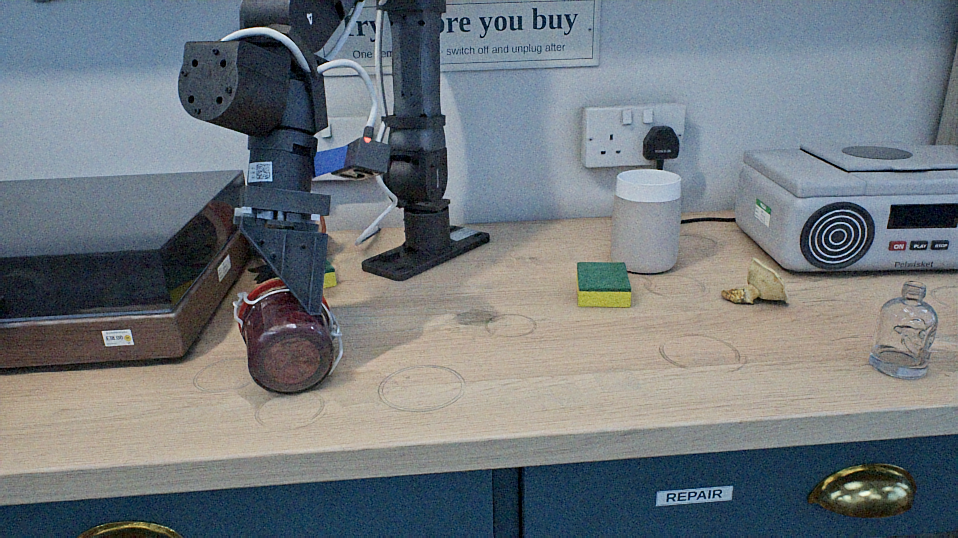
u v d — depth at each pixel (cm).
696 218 101.2
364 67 94.3
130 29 90.7
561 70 97.0
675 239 81.7
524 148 100.7
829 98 101.6
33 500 51.8
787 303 74.1
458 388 59.8
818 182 76.6
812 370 60.9
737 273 82.4
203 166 98.0
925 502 62.9
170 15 90.5
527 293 78.7
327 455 52.4
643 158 99.2
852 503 59.4
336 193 101.0
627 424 54.0
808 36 98.0
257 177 58.5
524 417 55.4
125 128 95.2
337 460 52.6
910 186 76.1
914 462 61.1
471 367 63.2
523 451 53.7
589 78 97.8
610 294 73.8
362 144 57.4
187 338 65.9
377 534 59.3
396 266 85.0
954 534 104.1
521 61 95.7
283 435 54.0
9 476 50.8
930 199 76.3
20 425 56.5
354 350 67.0
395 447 52.6
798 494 61.4
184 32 91.3
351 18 64.7
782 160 86.7
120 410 58.1
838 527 63.2
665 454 54.9
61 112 93.8
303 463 52.5
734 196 106.1
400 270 83.7
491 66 95.6
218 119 52.0
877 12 97.6
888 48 99.6
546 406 56.7
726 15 96.1
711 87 99.6
